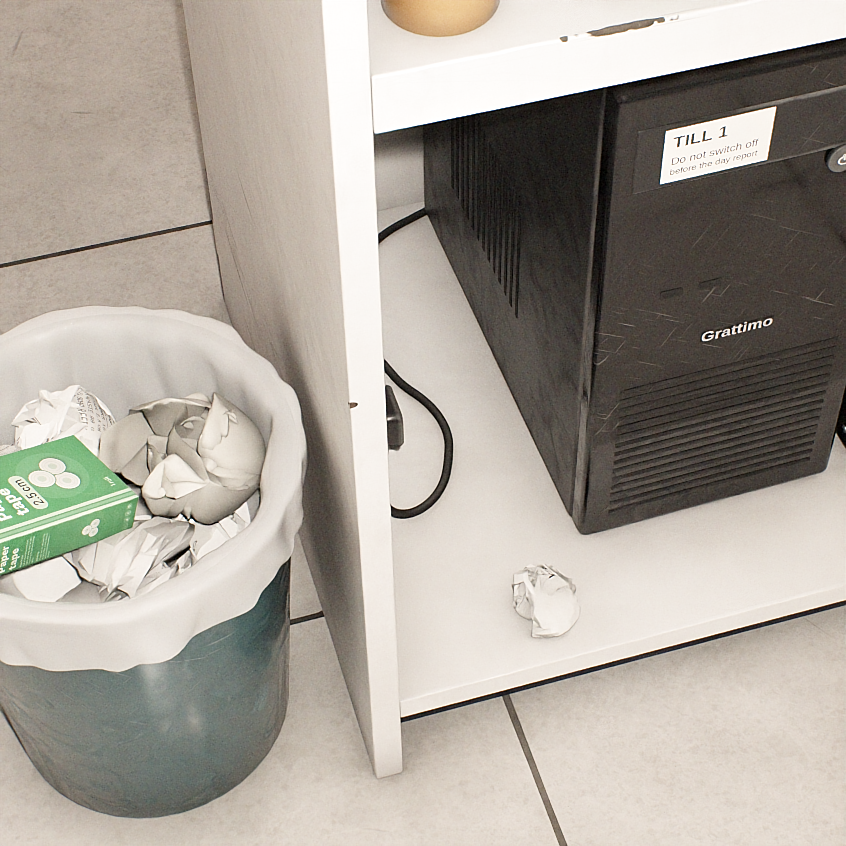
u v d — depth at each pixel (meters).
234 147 1.083
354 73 0.706
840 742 1.135
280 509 0.945
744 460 1.124
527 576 1.087
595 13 0.736
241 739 1.080
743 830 1.096
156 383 1.063
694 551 1.137
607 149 0.898
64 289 1.416
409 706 1.073
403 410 1.220
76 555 0.971
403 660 1.086
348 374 0.837
